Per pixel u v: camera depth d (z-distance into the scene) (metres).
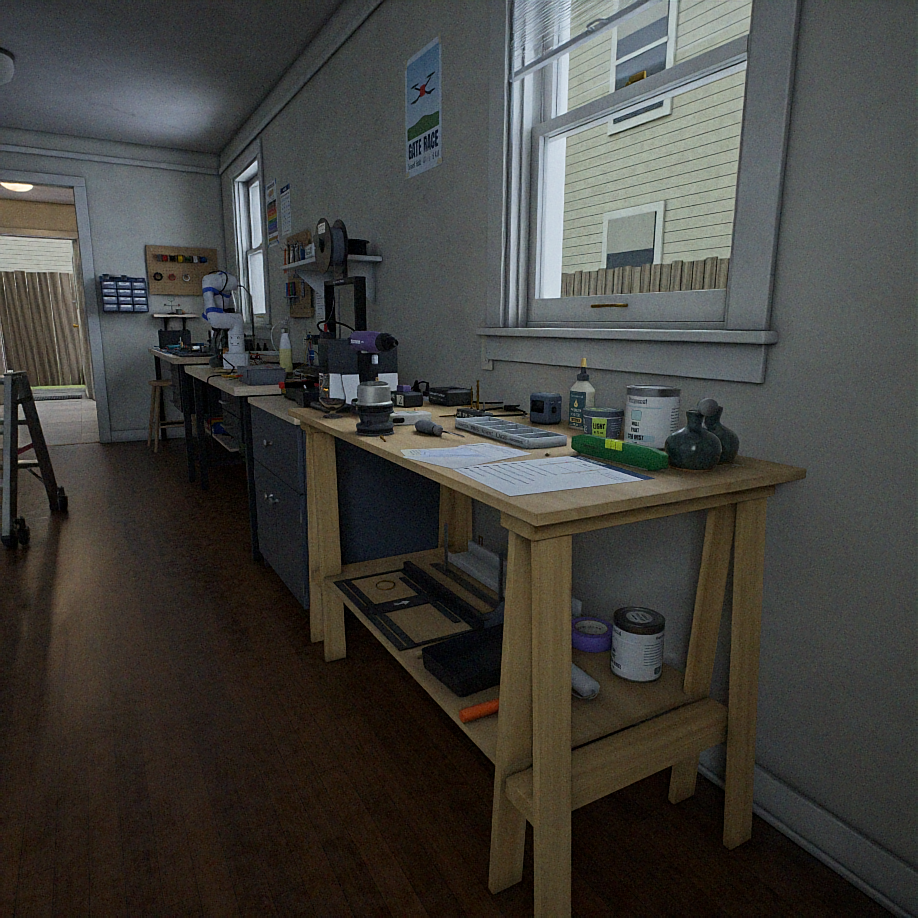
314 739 1.613
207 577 2.637
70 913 1.134
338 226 2.452
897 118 1.042
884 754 1.155
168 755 1.550
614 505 0.948
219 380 2.904
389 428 1.497
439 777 1.481
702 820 1.357
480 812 1.375
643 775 1.160
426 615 1.689
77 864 1.236
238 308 5.454
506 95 1.926
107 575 2.650
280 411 2.191
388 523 2.276
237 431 2.798
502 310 2.051
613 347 1.631
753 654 1.240
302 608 2.356
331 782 1.462
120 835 1.307
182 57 3.576
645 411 1.323
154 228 5.478
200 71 3.773
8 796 1.412
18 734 1.625
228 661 1.983
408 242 2.606
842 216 1.131
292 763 1.524
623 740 1.211
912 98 1.021
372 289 2.944
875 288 1.095
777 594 1.311
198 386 3.893
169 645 2.078
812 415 1.212
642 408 1.325
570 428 1.613
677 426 1.348
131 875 1.212
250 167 4.765
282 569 2.404
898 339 1.071
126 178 5.316
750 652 1.234
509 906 1.153
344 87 3.034
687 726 1.255
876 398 1.110
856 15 1.080
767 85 1.208
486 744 1.171
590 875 1.220
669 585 1.562
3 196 7.573
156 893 1.174
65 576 2.637
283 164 3.999
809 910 1.150
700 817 1.366
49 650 2.041
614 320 1.727
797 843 1.292
